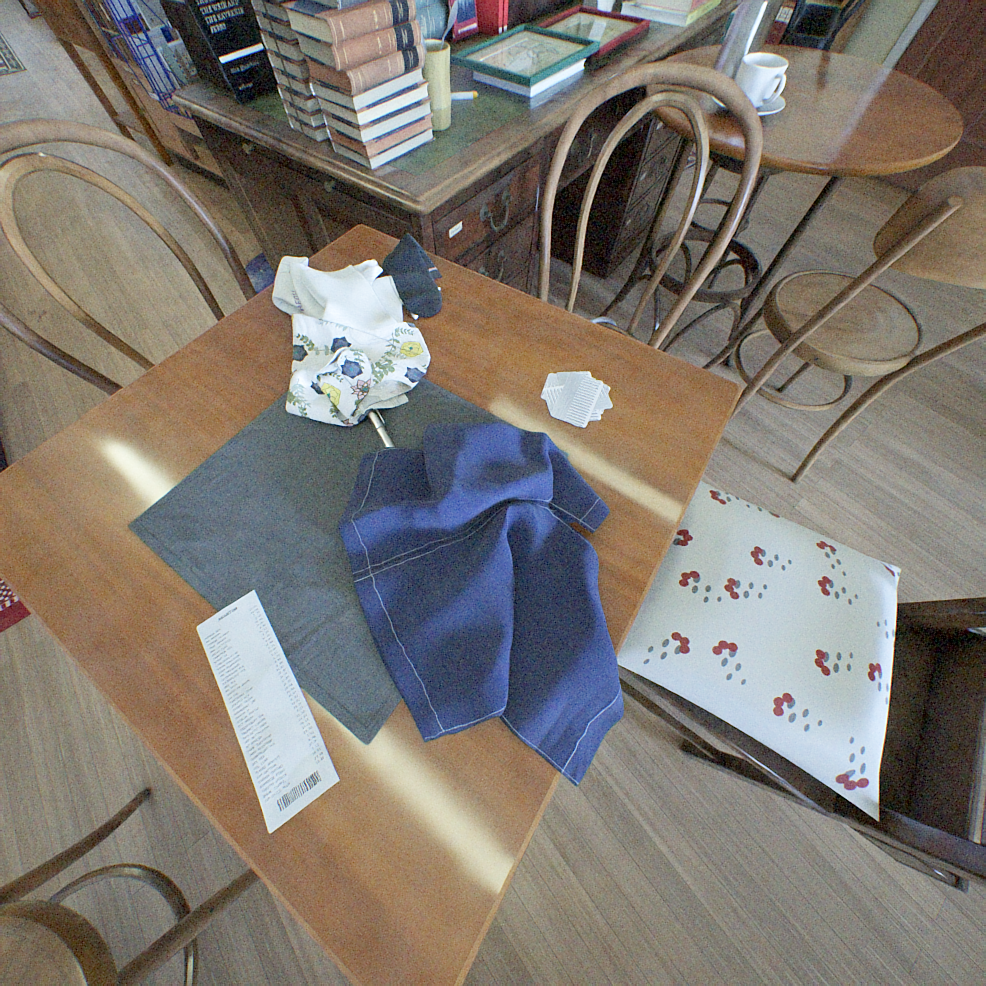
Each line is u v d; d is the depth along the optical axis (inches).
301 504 16.81
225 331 22.03
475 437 16.18
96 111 105.98
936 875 17.78
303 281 21.72
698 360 60.39
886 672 19.67
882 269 28.13
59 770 36.17
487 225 34.37
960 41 68.85
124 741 37.24
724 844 33.35
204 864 32.99
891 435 53.44
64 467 17.82
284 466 17.72
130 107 81.32
